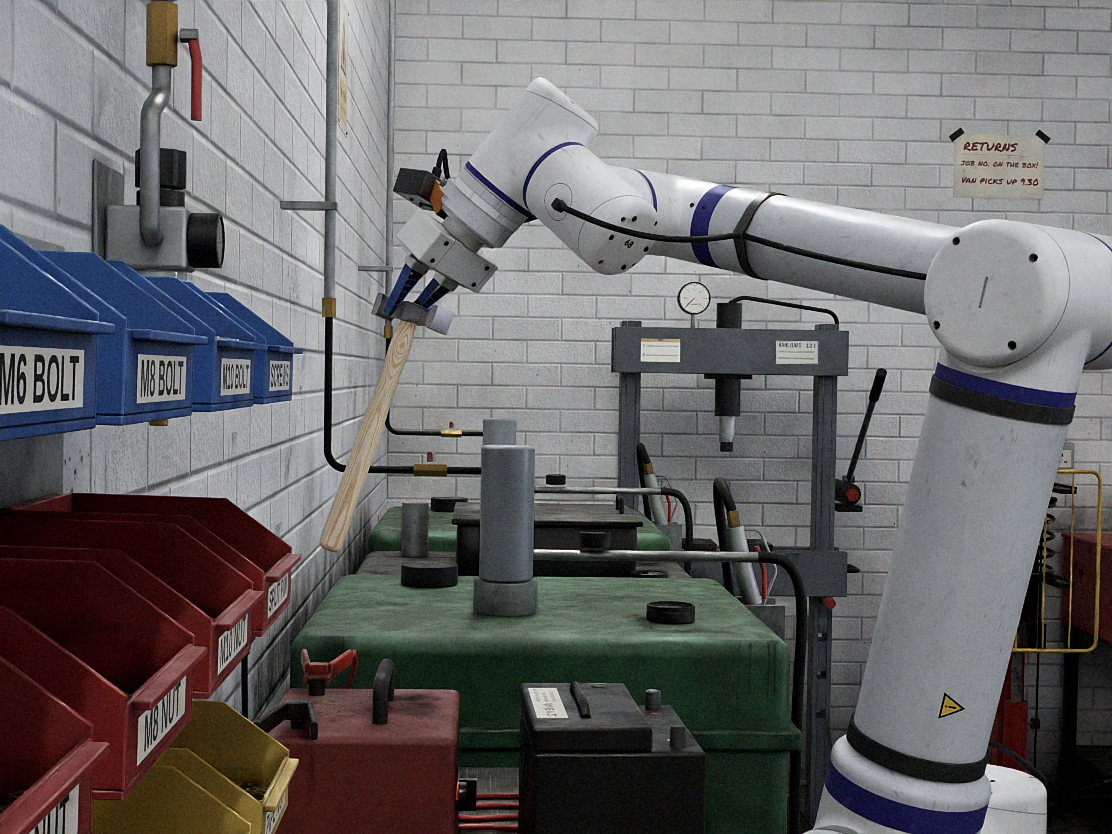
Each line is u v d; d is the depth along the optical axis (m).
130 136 1.464
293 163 2.687
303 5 2.797
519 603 2.529
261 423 2.349
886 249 1.750
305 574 2.960
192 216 1.365
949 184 5.426
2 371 0.470
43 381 0.514
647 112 5.379
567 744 1.645
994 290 1.471
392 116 4.062
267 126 2.366
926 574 1.538
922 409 5.448
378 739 1.633
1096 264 1.504
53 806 0.502
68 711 0.584
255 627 1.037
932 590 1.535
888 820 1.560
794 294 5.418
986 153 5.426
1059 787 5.509
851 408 5.438
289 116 2.624
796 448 5.435
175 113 1.672
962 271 1.493
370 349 4.536
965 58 5.414
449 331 5.378
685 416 5.417
